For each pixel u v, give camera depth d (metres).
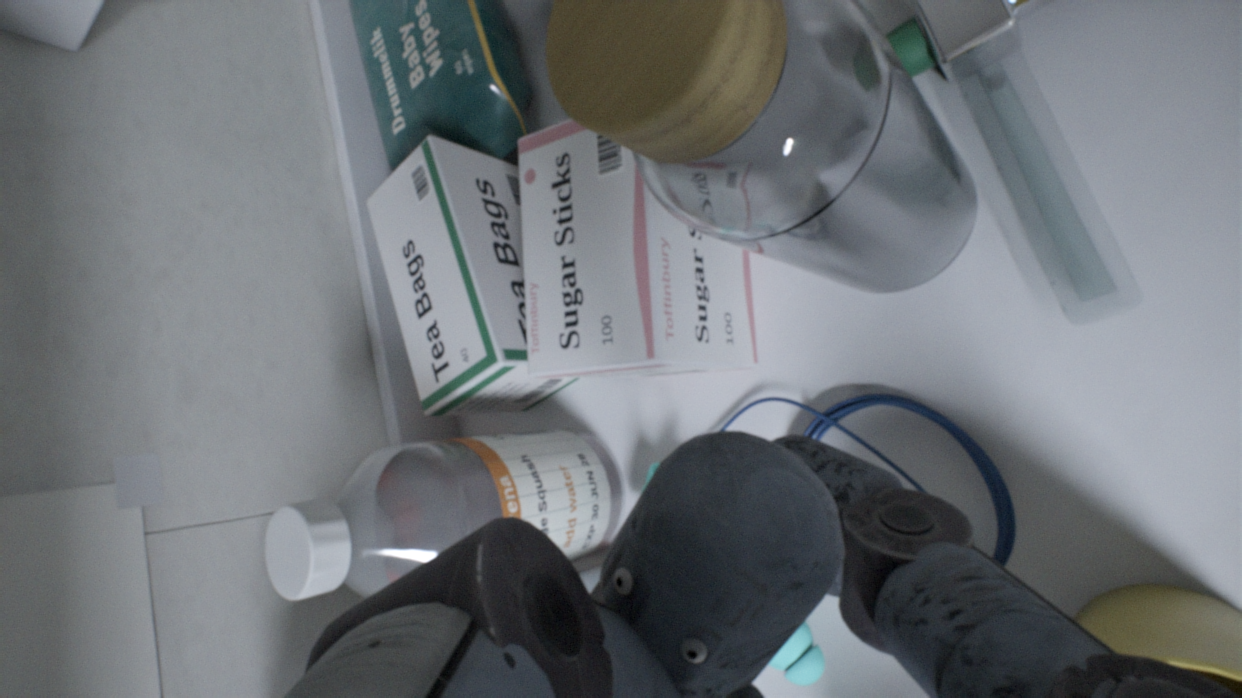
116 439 0.310
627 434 0.371
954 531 0.085
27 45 0.342
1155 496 0.234
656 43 0.127
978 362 0.269
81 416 0.302
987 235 0.269
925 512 0.089
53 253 0.317
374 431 0.417
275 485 0.358
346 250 0.451
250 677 0.317
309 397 0.392
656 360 0.254
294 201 0.433
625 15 0.132
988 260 0.268
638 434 0.366
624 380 0.374
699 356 0.277
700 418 0.344
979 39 0.249
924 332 0.281
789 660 0.284
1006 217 0.265
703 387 0.343
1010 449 0.261
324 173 0.460
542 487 0.316
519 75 0.403
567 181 0.285
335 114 0.475
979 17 0.249
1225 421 0.224
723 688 0.066
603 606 0.065
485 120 0.404
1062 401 0.251
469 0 0.401
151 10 0.403
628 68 0.131
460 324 0.341
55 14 0.333
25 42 0.341
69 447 0.295
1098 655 0.065
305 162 0.451
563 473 0.332
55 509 0.282
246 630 0.322
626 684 0.058
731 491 0.061
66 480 0.290
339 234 0.452
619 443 0.374
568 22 0.141
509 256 0.366
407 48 0.422
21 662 0.258
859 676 0.291
